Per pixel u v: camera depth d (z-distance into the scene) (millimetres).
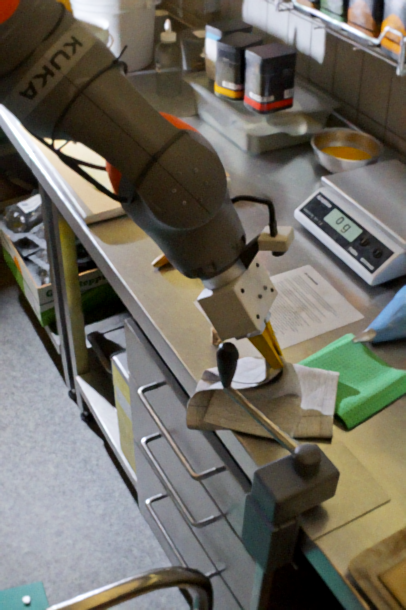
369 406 1062
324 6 1543
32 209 2317
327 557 880
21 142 1740
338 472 893
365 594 835
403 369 1138
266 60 1517
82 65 781
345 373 1126
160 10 2286
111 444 1905
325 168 1594
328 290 1290
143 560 1834
